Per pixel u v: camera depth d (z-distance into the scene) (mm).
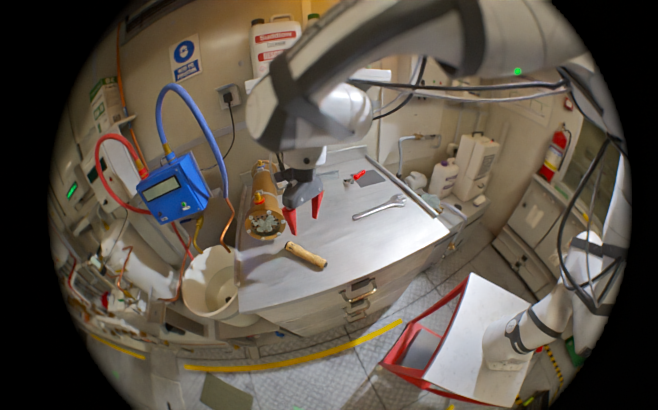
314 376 721
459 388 174
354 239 529
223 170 444
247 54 454
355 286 469
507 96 864
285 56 102
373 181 778
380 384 653
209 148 626
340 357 831
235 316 500
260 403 502
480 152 808
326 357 833
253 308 356
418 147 1080
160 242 738
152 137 438
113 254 283
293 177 336
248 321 583
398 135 962
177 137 515
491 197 1434
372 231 550
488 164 904
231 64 452
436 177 1037
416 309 1050
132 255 400
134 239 439
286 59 103
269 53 389
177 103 431
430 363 266
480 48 54
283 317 512
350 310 732
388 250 488
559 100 363
